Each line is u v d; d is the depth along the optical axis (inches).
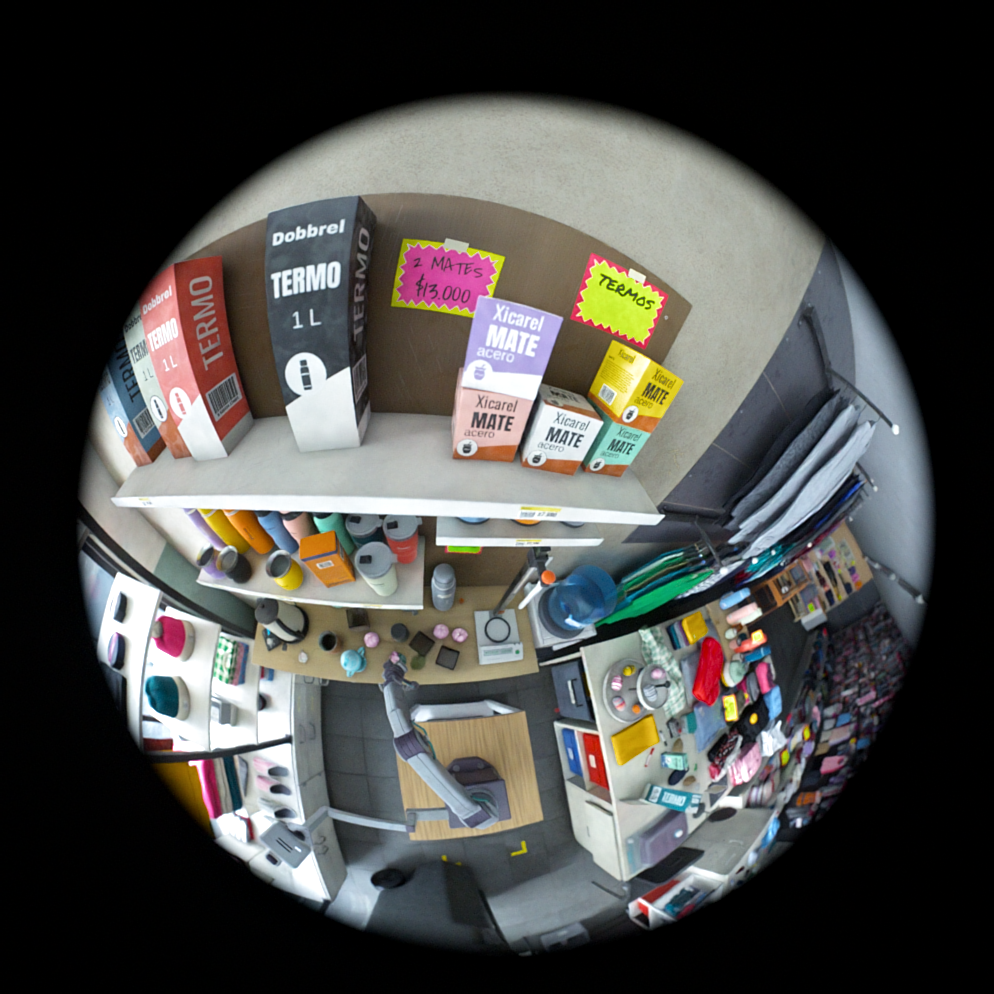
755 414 18.16
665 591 37.25
